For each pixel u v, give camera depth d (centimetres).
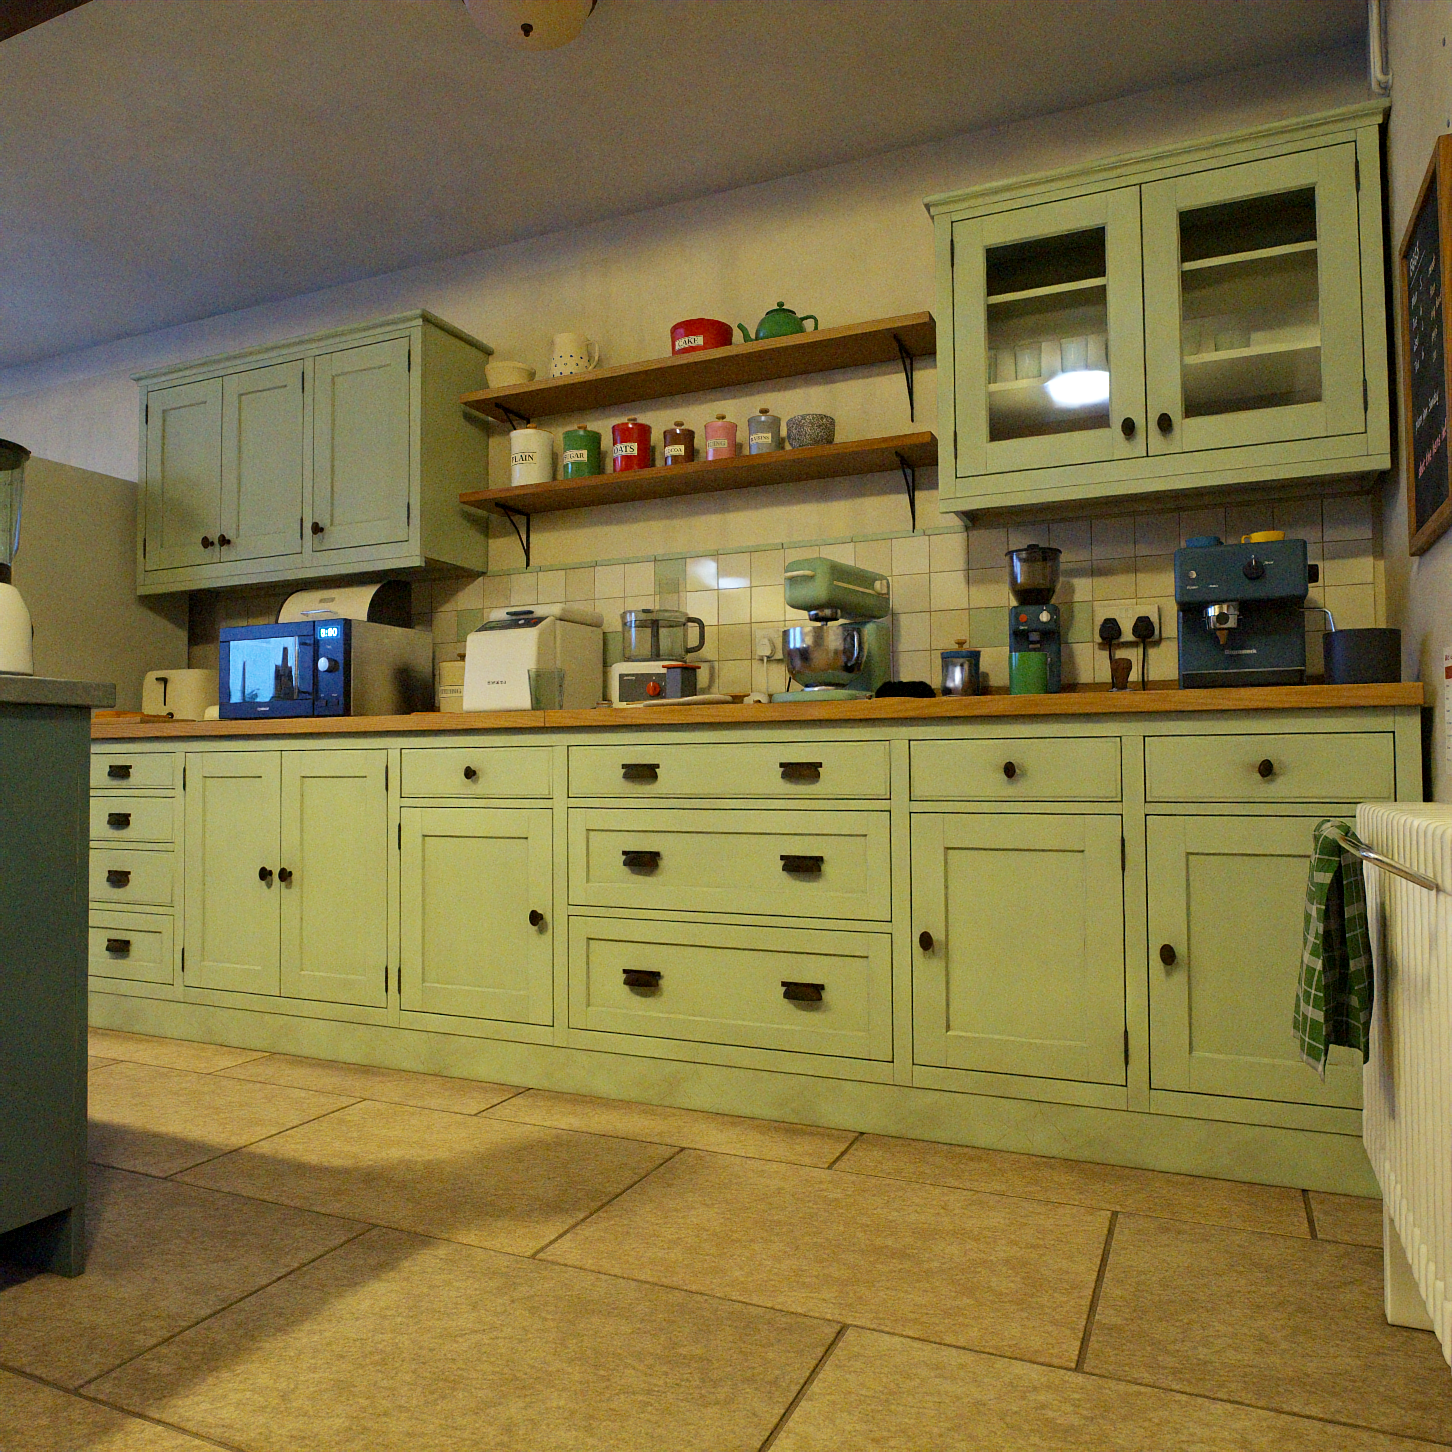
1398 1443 124.5
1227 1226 185.1
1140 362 239.7
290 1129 239.4
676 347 303.9
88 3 236.9
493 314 351.9
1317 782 200.7
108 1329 152.4
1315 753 200.9
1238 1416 130.3
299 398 340.4
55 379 439.9
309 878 300.3
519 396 323.5
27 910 162.8
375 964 289.0
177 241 346.0
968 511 279.4
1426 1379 137.4
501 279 351.0
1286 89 259.2
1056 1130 218.1
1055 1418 130.5
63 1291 163.6
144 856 326.0
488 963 275.3
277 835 304.4
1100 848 215.8
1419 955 117.3
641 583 325.7
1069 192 246.8
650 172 308.7
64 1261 168.4
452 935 280.1
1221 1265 170.1
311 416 338.1
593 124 285.2
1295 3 239.9
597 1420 130.9
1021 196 250.9
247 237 344.1
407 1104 256.6
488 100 274.3
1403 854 123.1
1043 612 250.2
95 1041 316.6
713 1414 132.0
